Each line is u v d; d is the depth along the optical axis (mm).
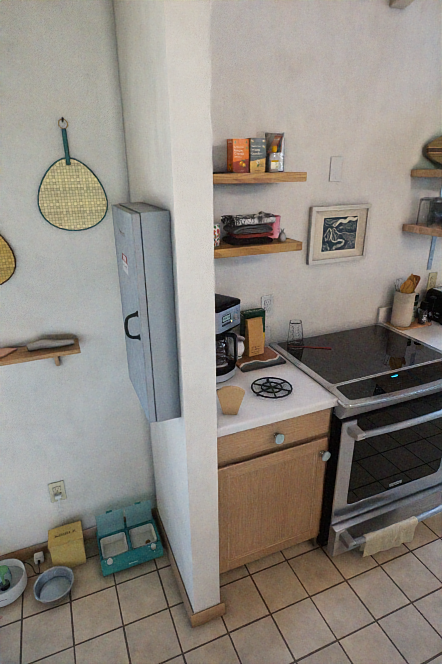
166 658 1658
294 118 1927
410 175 2293
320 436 1848
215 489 1570
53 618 1810
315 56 1867
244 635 1736
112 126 1595
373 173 2197
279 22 1758
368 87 2018
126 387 1995
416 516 2070
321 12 1811
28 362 1775
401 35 1993
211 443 1486
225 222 1843
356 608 1836
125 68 1433
